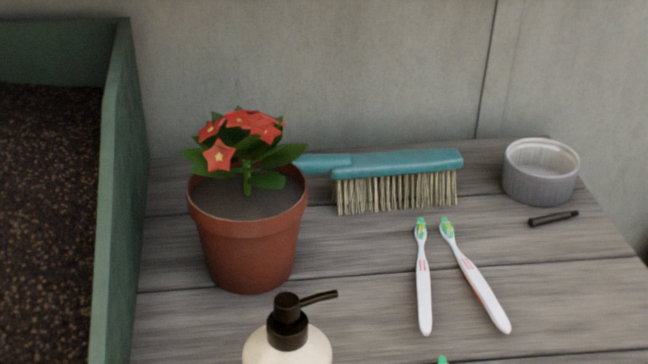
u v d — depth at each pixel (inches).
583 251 34.24
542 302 31.56
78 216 29.86
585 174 45.54
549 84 41.69
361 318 30.65
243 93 39.69
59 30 34.90
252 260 30.24
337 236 34.87
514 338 29.91
